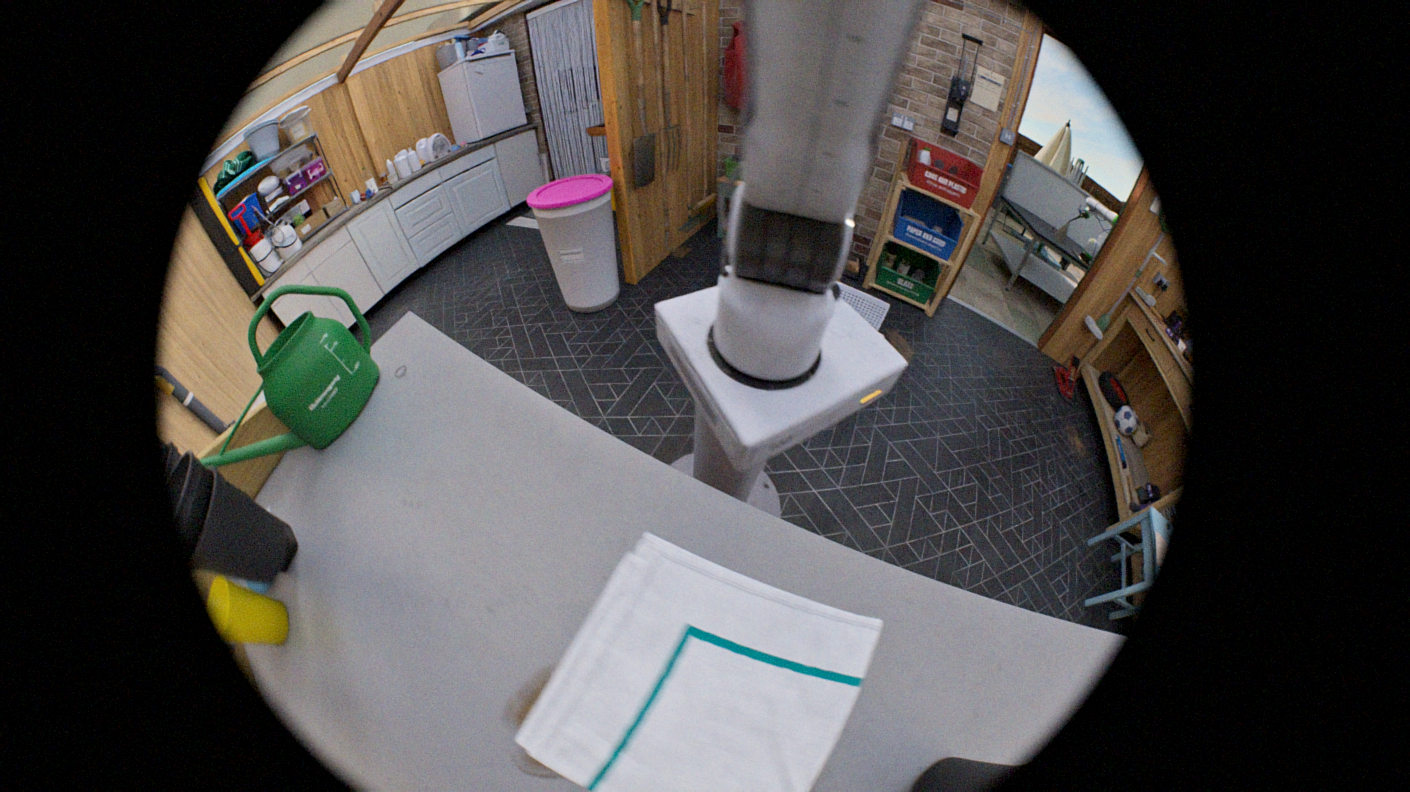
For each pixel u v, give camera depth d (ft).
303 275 4.456
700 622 0.666
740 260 1.018
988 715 0.340
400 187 5.964
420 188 6.471
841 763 0.385
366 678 0.453
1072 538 2.620
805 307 1.125
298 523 0.725
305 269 4.453
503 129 7.766
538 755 0.418
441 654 0.569
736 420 1.258
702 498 0.885
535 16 5.308
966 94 2.937
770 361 1.256
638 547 0.800
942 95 3.460
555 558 0.780
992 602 0.565
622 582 0.739
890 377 1.420
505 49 6.013
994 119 3.094
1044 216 6.607
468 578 0.723
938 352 5.365
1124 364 3.443
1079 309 3.996
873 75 0.323
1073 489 3.138
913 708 0.440
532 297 6.621
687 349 1.497
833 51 0.297
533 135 8.760
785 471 4.114
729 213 0.988
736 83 5.056
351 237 5.361
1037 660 0.382
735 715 0.508
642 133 4.680
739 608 0.683
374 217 5.670
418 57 4.903
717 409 1.344
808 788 0.342
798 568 0.746
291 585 0.560
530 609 0.687
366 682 0.444
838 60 0.310
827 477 4.017
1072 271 9.542
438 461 0.953
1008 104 2.670
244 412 0.589
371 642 0.535
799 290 1.112
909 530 3.424
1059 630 0.407
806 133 0.503
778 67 0.377
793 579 0.729
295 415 0.779
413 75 5.200
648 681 0.571
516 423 1.049
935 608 0.608
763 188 0.755
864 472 4.011
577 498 0.890
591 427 1.036
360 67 3.638
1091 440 3.634
